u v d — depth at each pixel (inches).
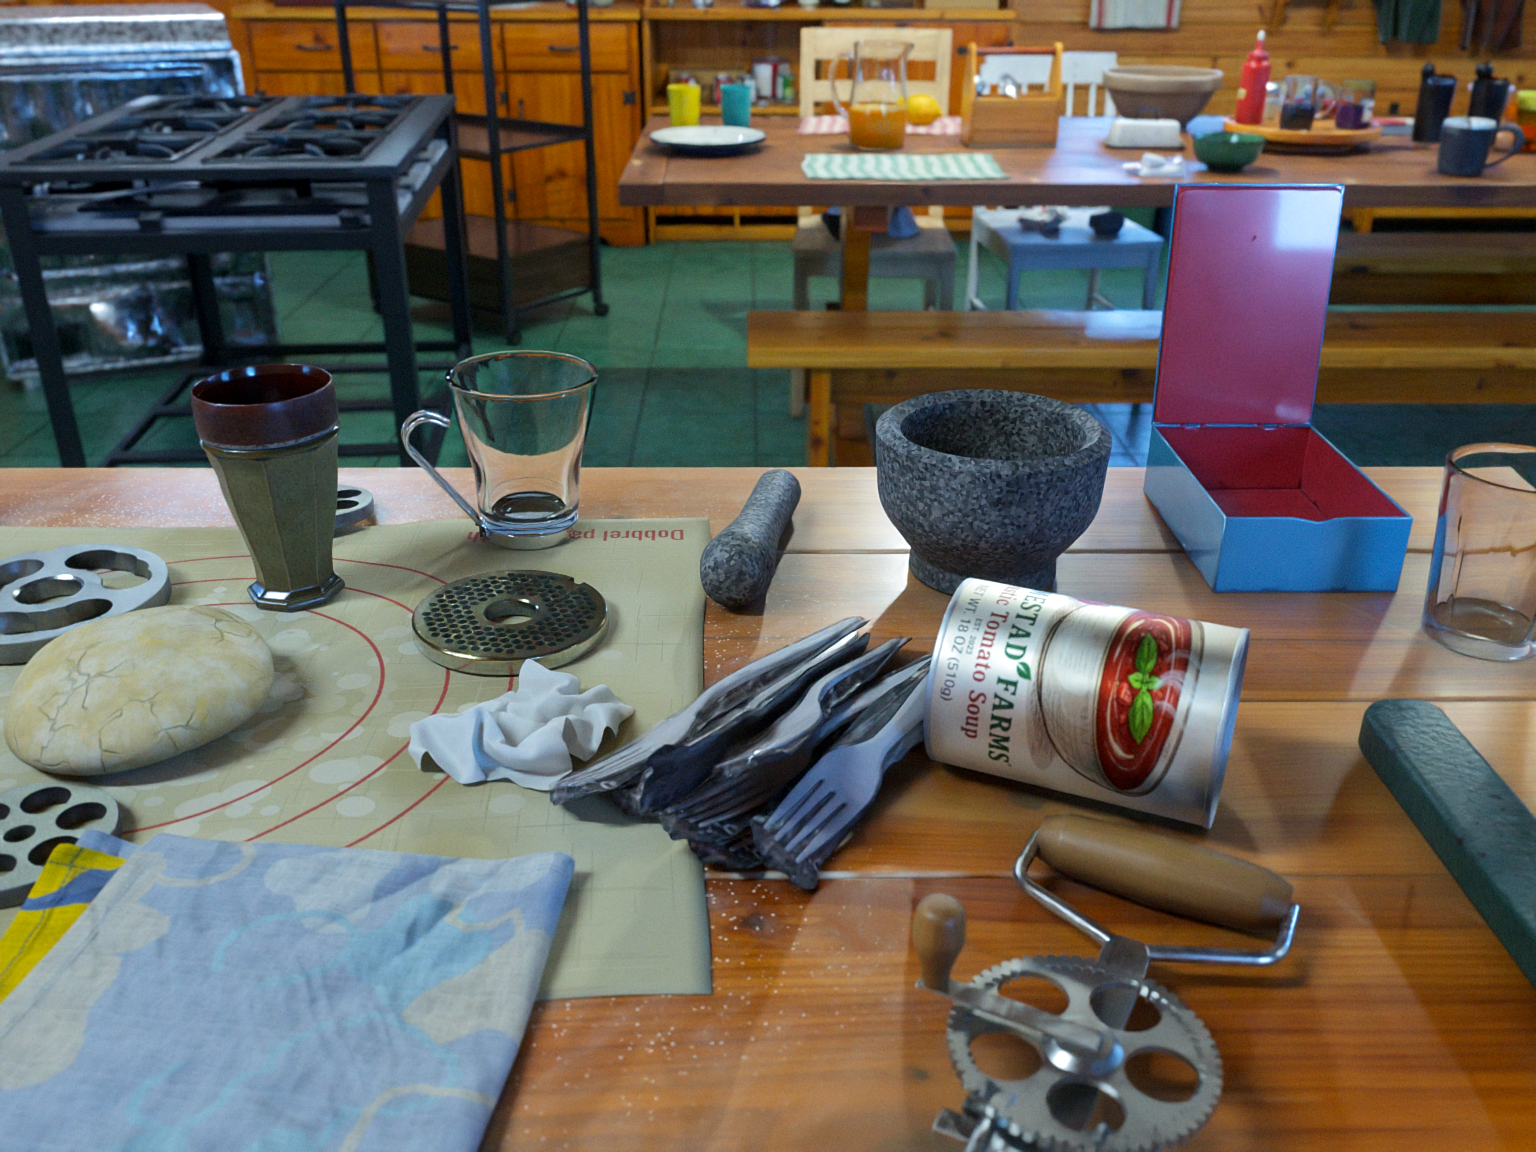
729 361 162.28
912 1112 16.23
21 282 102.76
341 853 20.32
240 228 104.46
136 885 19.58
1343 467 31.30
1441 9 216.20
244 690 23.05
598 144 210.07
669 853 20.63
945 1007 17.79
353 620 27.28
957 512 26.74
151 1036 16.86
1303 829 21.32
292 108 129.15
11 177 98.72
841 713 22.65
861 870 20.35
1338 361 107.04
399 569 29.32
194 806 21.66
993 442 30.37
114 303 151.11
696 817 20.35
